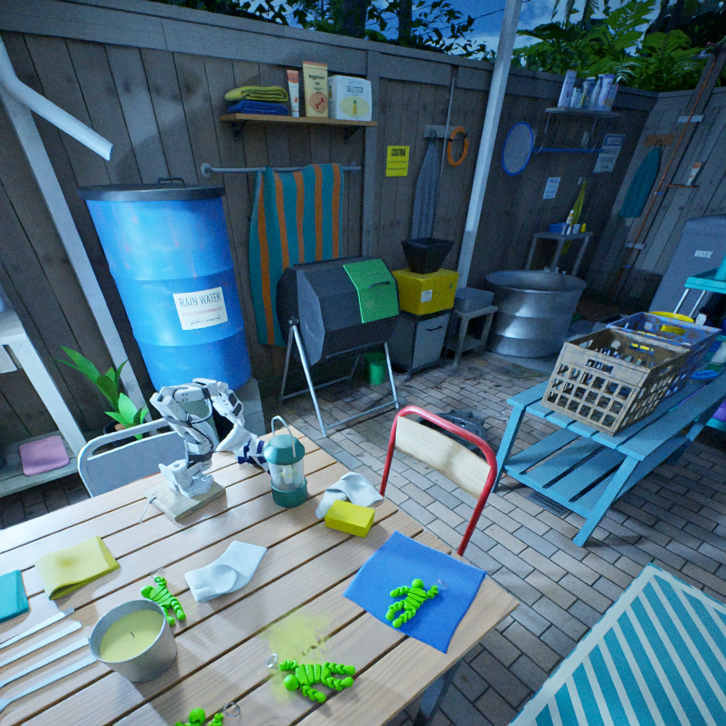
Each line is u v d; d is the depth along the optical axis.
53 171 1.591
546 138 3.233
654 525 1.923
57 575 0.748
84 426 2.309
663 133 3.838
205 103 1.845
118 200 1.448
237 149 2.018
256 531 0.864
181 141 1.869
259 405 2.359
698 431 2.125
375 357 3.135
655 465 1.982
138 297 1.714
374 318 2.248
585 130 3.453
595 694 1.311
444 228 3.109
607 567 1.726
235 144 2.001
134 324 1.847
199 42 1.710
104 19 1.520
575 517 1.967
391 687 0.609
